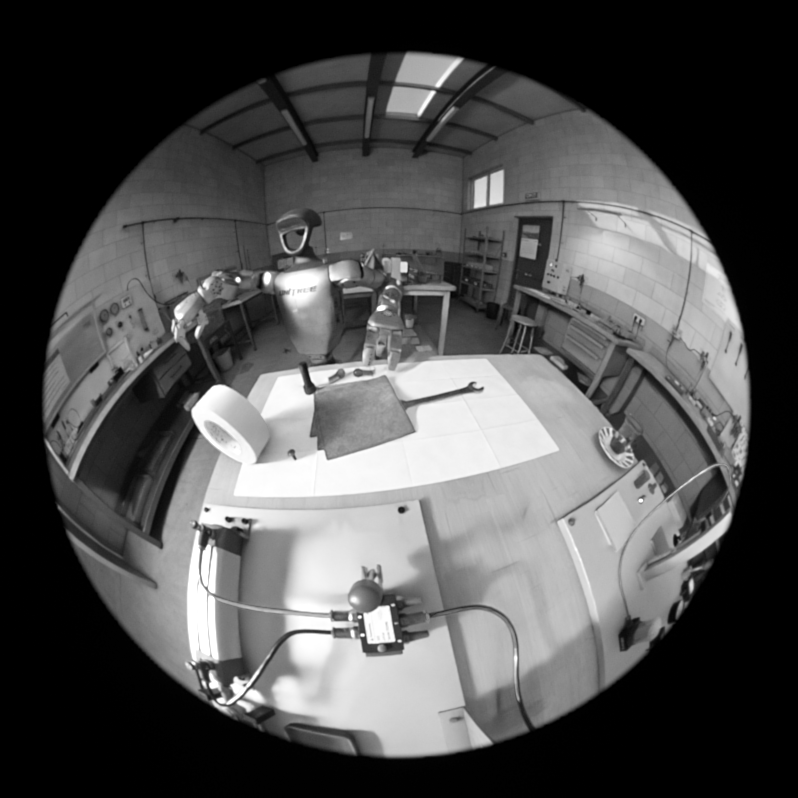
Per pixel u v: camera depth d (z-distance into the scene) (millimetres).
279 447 328
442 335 1792
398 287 613
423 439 346
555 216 1550
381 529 225
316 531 218
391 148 2440
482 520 238
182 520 811
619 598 81
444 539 223
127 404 837
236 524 202
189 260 1426
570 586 140
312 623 130
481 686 64
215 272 391
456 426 367
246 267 2960
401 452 327
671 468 710
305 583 167
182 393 1570
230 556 148
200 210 1179
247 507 239
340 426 355
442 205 3681
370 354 458
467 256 4294
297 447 330
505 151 1498
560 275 1738
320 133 1456
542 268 2366
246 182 1853
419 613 121
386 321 469
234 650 62
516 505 249
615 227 805
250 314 3401
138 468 800
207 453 1277
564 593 136
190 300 306
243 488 261
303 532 215
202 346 1450
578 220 1243
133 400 921
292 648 99
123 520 343
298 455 318
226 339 2667
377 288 619
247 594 138
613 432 313
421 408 404
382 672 90
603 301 1430
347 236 4022
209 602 86
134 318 753
